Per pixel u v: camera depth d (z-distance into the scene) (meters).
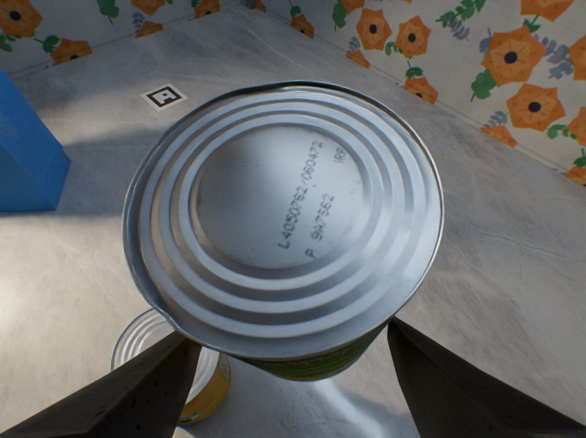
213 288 0.070
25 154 0.378
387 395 0.327
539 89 0.488
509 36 0.478
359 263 0.070
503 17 0.471
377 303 0.065
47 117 0.527
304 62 0.672
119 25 0.645
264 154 0.086
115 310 0.358
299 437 0.302
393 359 0.114
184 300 0.069
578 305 0.398
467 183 0.504
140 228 0.078
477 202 0.483
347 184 0.079
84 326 0.346
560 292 0.406
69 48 0.609
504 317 0.383
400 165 0.081
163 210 0.080
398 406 0.322
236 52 0.677
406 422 0.315
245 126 0.091
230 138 0.090
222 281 0.070
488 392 0.075
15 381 0.313
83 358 0.328
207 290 0.070
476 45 0.514
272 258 0.072
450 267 0.416
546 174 0.527
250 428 0.304
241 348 0.064
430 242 0.071
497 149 0.555
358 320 0.064
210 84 0.608
